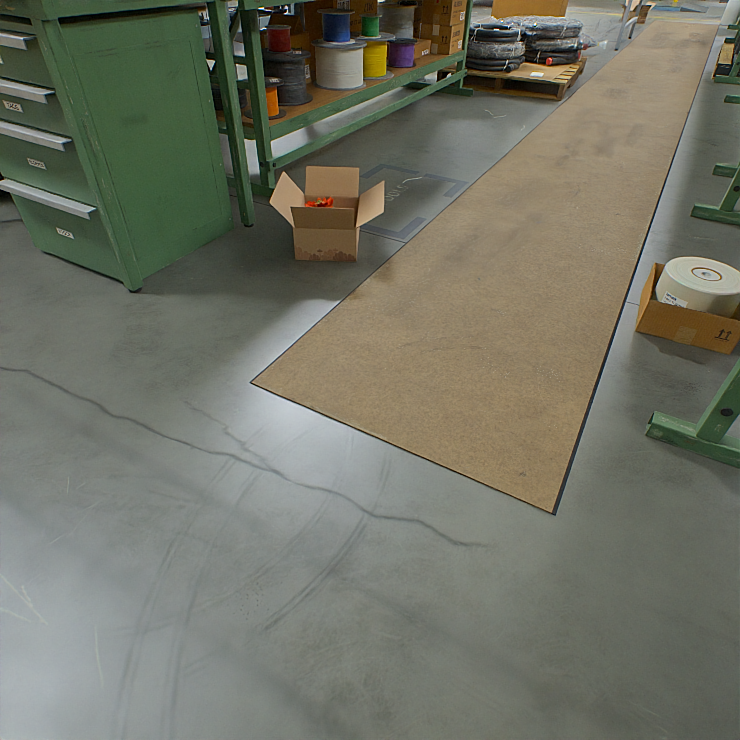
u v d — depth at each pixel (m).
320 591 0.979
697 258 1.660
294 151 2.420
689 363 1.531
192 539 1.057
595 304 1.759
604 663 0.895
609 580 1.009
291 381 1.426
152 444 1.248
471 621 0.943
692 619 0.957
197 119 1.806
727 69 4.503
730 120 3.572
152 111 1.643
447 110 3.667
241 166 1.998
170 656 0.888
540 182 2.621
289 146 2.989
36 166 1.637
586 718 0.832
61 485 1.153
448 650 0.904
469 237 2.130
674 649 0.916
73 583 0.983
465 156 2.921
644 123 3.474
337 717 0.825
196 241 1.992
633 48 5.744
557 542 1.069
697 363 1.532
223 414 1.330
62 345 1.534
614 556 1.049
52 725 0.812
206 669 0.874
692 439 1.245
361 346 1.553
